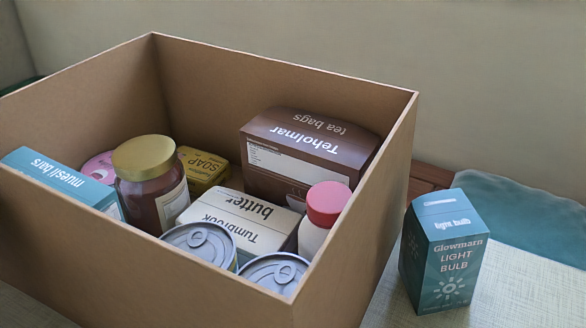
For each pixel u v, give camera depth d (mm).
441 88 1044
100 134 561
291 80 534
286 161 482
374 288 464
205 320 296
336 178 457
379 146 496
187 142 675
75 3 1577
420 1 979
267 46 1242
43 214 342
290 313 246
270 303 251
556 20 868
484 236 408
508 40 927
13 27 1794
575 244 775
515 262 509
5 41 1778
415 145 1148
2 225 396
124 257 309
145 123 629
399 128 412
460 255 414
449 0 948
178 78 621
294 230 465
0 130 441
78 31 1640
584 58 873
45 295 430
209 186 578
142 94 612
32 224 363
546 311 452
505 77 963
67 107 509
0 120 439
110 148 580
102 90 550
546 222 824
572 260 744
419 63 1043
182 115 652
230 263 365
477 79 994
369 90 491
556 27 873
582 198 996
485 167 1080
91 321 403
